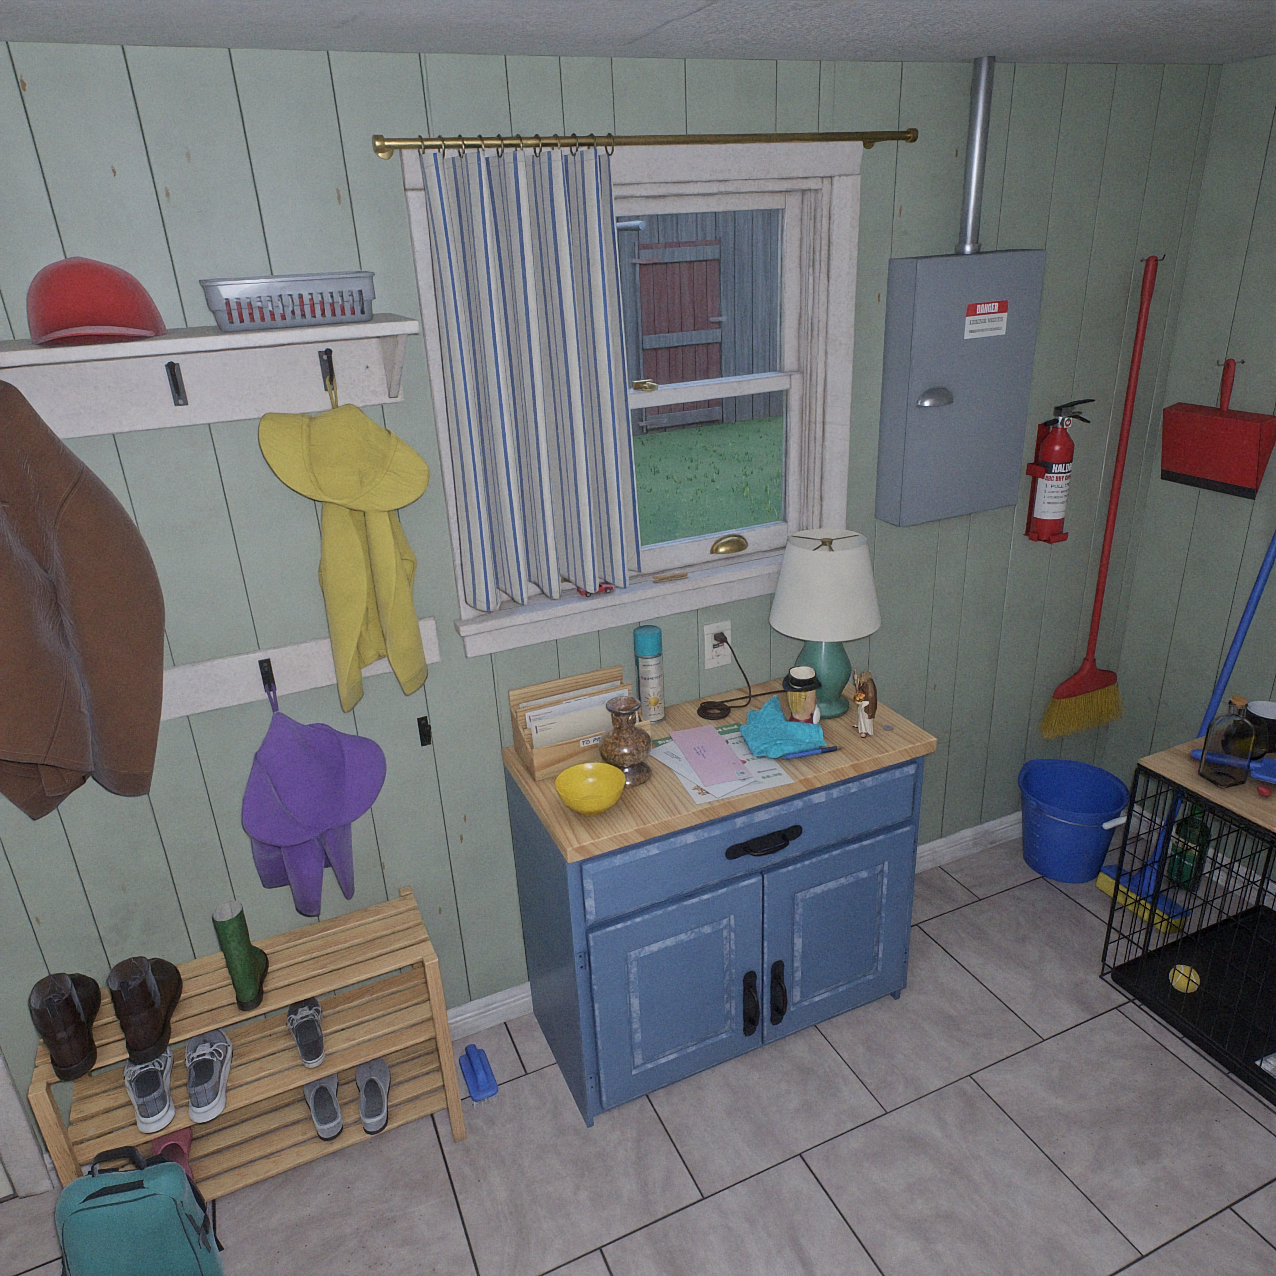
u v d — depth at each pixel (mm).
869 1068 2236
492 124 1712
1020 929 2643
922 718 2687
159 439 1665
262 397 1691
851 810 2068
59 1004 1640
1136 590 2851
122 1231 1668
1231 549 2556
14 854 1804
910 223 2130
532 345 1706
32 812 1706
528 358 1725
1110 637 2901
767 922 2079
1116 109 2252
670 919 1958
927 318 2106
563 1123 2138
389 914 2067
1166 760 2199
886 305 2174
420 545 1920
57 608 1610
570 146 1693
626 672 2227
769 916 2075
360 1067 2155
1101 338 2476
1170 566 2732
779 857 2026
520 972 2403
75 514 1557
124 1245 1674
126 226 1543
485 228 1604
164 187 1546
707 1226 1905
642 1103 2177
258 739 1920
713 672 2331
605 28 1512
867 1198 1943
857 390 2223
